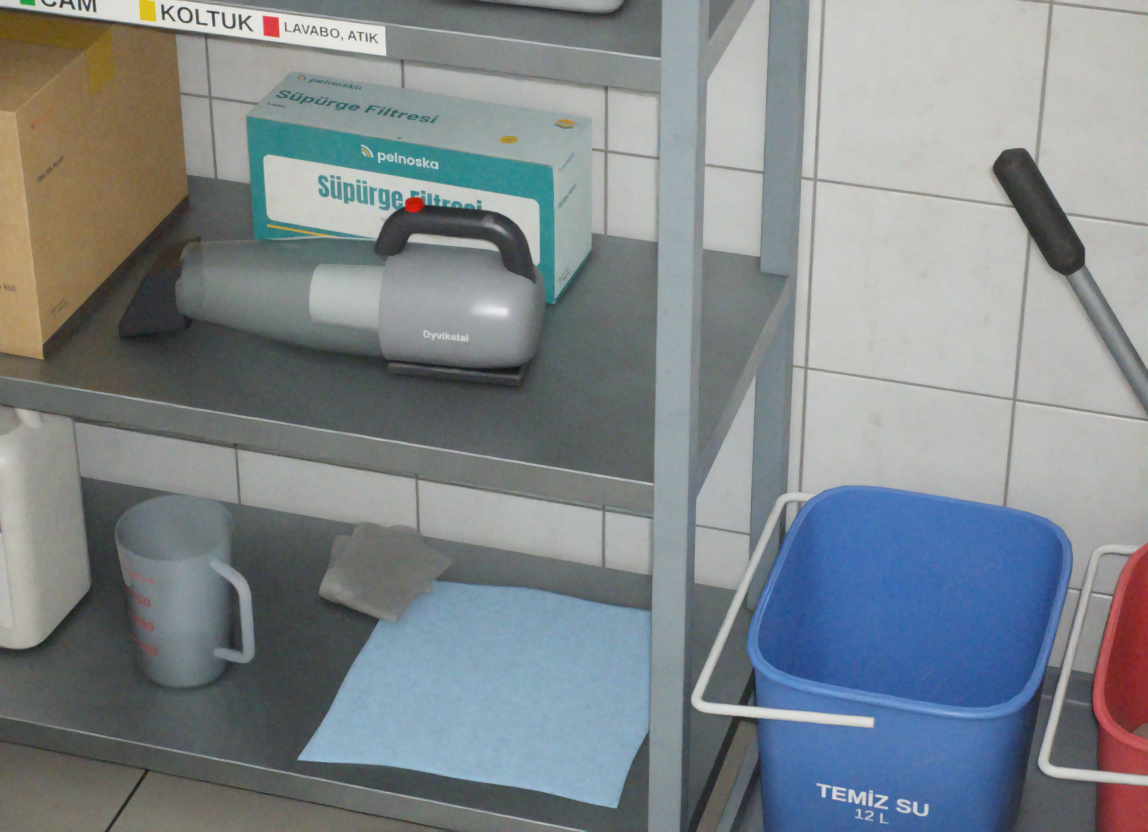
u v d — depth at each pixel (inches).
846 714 93.79
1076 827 102.58
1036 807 103.51
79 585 112.85
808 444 110.46
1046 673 108.32
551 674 109.71
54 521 109.88
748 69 103.16
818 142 103.91
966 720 92.56
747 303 103.46
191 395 98.29
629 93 105.07
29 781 113.16
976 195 103.02
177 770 106.44
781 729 95.33
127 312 100.78
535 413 97.25
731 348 100.81
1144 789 92.01
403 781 104.42
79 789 112.74
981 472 108.81
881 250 105.28
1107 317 85.90
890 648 105.69
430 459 95.75
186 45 109.65
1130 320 103.73
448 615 112.93
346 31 88.40
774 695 94.65
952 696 105.81
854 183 104.24
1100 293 85.78
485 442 95.73
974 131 101.78
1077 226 102.46
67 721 107.43
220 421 97.56
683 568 94.92
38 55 99.03
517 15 88.30
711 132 104.89
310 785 104.84
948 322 105.97
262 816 111.33
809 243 106.03
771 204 103.85
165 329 100.76
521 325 96.96
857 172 103.96
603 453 95.14
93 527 118.22
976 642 104.51
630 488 93.95
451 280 97.11
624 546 115.49
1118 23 98.17
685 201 87.90
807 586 103.17
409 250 98.18
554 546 116.53
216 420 97.59
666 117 86.63
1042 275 103.86
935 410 108.03
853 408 109.05
